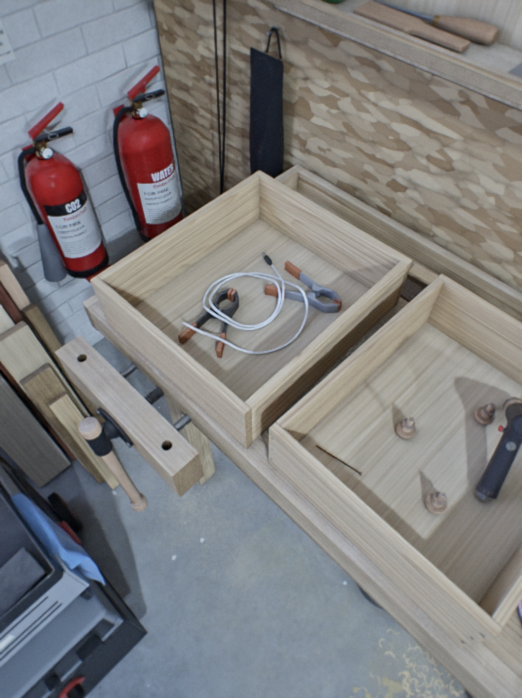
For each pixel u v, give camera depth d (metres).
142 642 1.495
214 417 0.901
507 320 0.876
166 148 1.538
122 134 1.492
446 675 1.445
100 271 1.647
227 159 1.572
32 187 1.377
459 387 0.936
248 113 1.377
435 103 0.977
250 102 1.265
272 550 1.642
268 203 1.146
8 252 1.572
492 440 0.875
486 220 1.047
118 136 1.507
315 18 0.922
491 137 0.938
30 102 1.356
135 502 1.149
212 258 1.130
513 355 0.910
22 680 1.024
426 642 0.749
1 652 0.935
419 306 0.908
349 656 1.472
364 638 1.498
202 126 1.564
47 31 1.284
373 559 0.761
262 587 1.579
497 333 0.907
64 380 1.565
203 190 1.784
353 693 1.422
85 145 1.548
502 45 0.830
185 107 1.569
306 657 1.471
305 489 0.804
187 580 1.591
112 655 1.309
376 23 0.852
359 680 1.439
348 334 0.932
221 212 1.084
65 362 0.986
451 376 0.950
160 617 1.532
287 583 1.585
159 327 1.019
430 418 0.900
